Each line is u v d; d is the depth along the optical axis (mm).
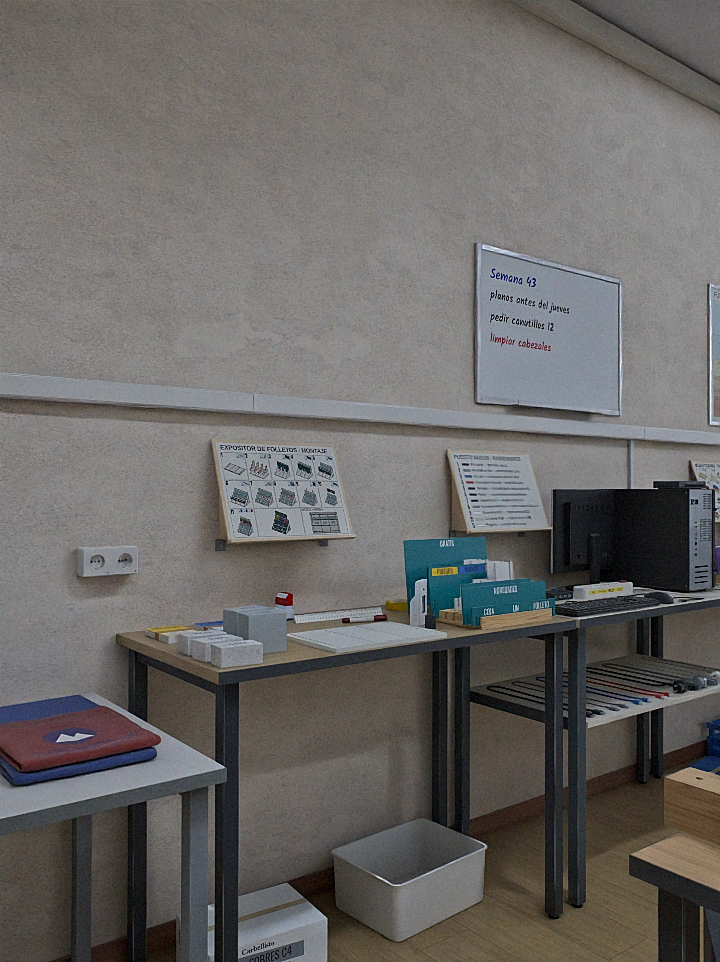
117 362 2238
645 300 3740
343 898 2502
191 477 2369
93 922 2190
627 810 3310
